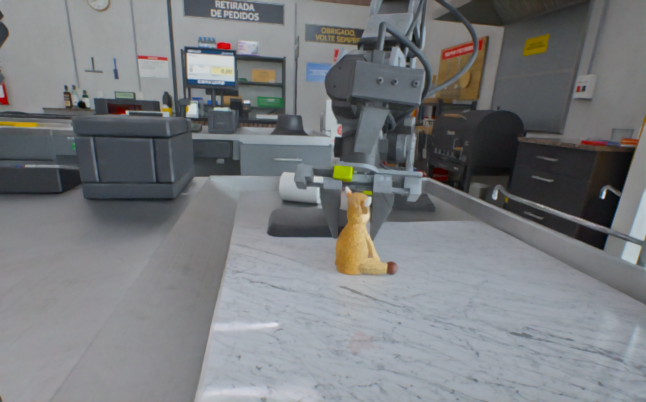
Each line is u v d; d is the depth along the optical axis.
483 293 0.385
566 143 2.276
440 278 0.416
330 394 0.239
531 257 0.491
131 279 0.323
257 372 0.256
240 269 0.416
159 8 5.014
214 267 0.412
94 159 0.551
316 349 0.283
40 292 0.295
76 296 0.292
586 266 0.448
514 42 3.573
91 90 5.161
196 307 0.325
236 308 0.335
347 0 5.409
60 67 5.008
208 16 5.145
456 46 4.596
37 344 0.233
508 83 3.665
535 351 0.293
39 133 1.791
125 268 0.344
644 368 0.278
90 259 0.360
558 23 3.047
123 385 0.218
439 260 0.467
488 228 0.610
